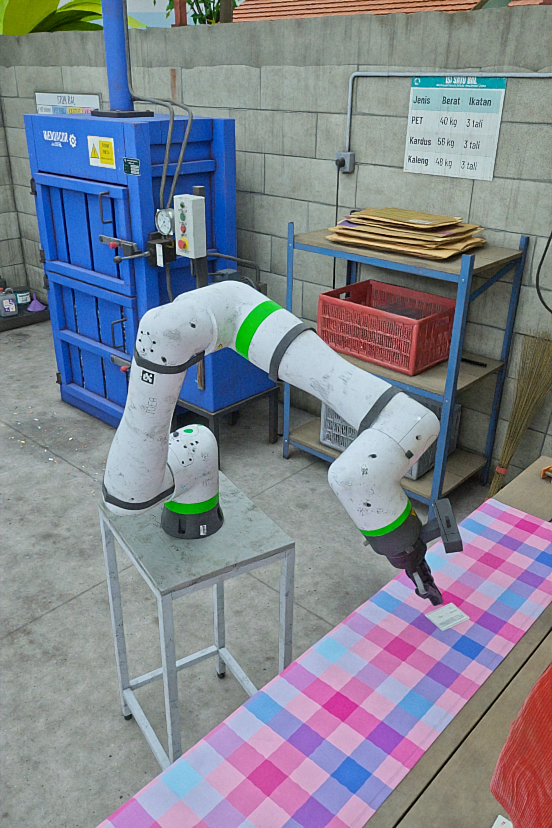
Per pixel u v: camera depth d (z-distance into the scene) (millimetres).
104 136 3143
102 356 3697
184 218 2948
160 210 3062
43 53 4755
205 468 1605
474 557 1505
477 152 2924
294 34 3353
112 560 1874
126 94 3357
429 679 1198
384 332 2991
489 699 1162
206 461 1603
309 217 3646
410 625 1315
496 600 1381
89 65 4464
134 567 2803
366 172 3326
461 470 3251
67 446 3712
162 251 3138
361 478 1142
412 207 3218
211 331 1295
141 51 4103
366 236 2863
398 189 3238
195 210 2917
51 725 2118
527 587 1418
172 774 1027
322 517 3137
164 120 3181
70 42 4522
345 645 1267
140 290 3329
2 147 5423
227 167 3439
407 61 3011
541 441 3151
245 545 1647
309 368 1280
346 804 990
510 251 2900
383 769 1040
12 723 2123
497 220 2963
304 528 3059
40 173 3574
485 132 2875
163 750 1892
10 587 2686
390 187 3263
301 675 1202
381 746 1076
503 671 1217
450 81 2907
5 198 5564
